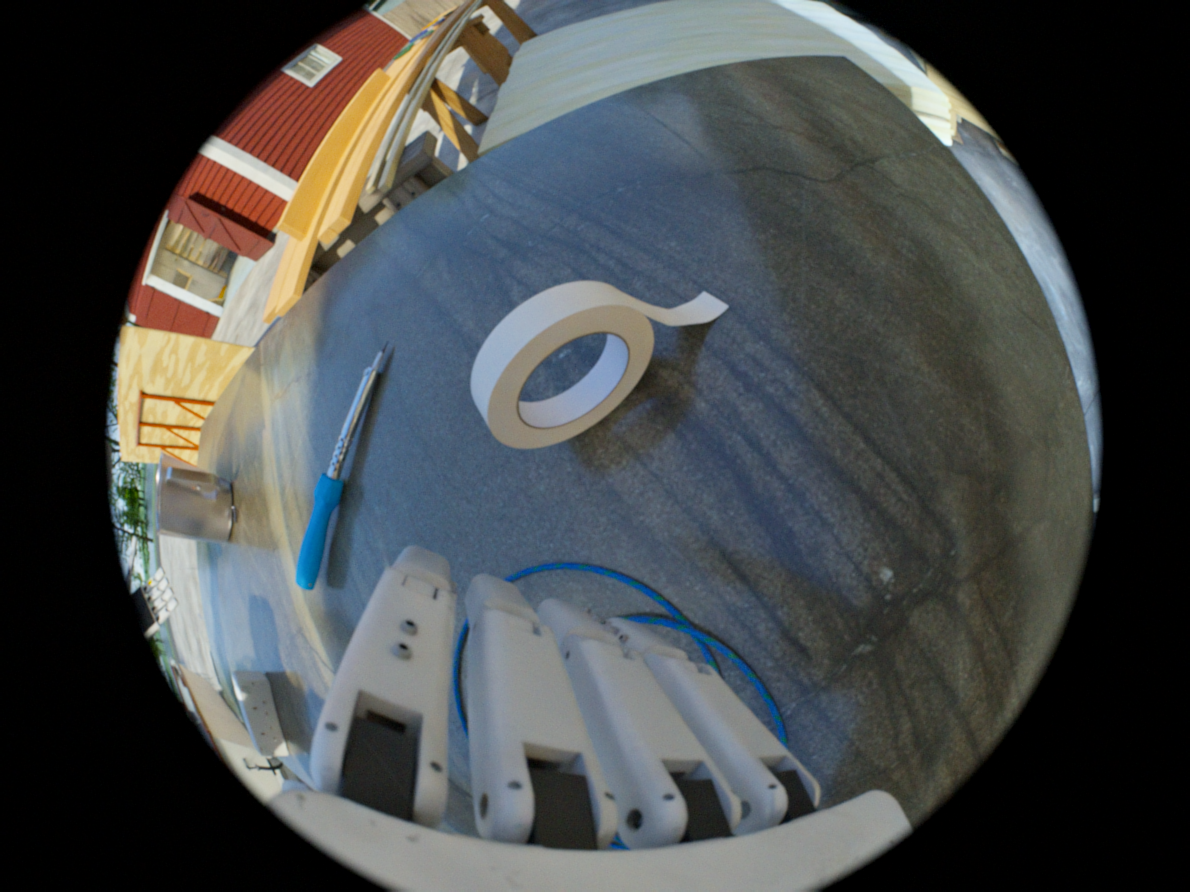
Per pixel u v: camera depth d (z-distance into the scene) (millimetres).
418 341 335
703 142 263
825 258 212
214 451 615
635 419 241
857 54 480
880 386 189
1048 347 134
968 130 727
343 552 329
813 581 185
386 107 742
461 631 256
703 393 228
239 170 2173
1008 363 152
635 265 262
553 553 245
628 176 283
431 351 324
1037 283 137
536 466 261
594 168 299
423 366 324
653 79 671
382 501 315
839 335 202
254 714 330
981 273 164
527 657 63
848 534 183
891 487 178
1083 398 504
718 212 246
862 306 199
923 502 168
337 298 430
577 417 233
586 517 241
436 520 286
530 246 304
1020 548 132
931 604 154
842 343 201
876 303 195
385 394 340
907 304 187
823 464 195
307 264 661
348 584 319
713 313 233
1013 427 147
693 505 218
